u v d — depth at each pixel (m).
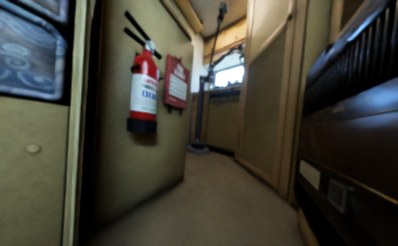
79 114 0.159
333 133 0.205
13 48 0.120
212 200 0.478
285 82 0.591
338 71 0.212
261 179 0.718
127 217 0.347
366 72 0.151
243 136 1.012
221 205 0.453
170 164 0.521
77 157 0.167
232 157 1.296
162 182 0.487
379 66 0.134
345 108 0.182
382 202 0.116
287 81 0.579
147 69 0.288
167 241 0.291
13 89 0.125
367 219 0.129
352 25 0.188
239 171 0.866
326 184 0.213
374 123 0.131
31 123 0.132
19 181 0.128
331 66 0.240
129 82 0.337
